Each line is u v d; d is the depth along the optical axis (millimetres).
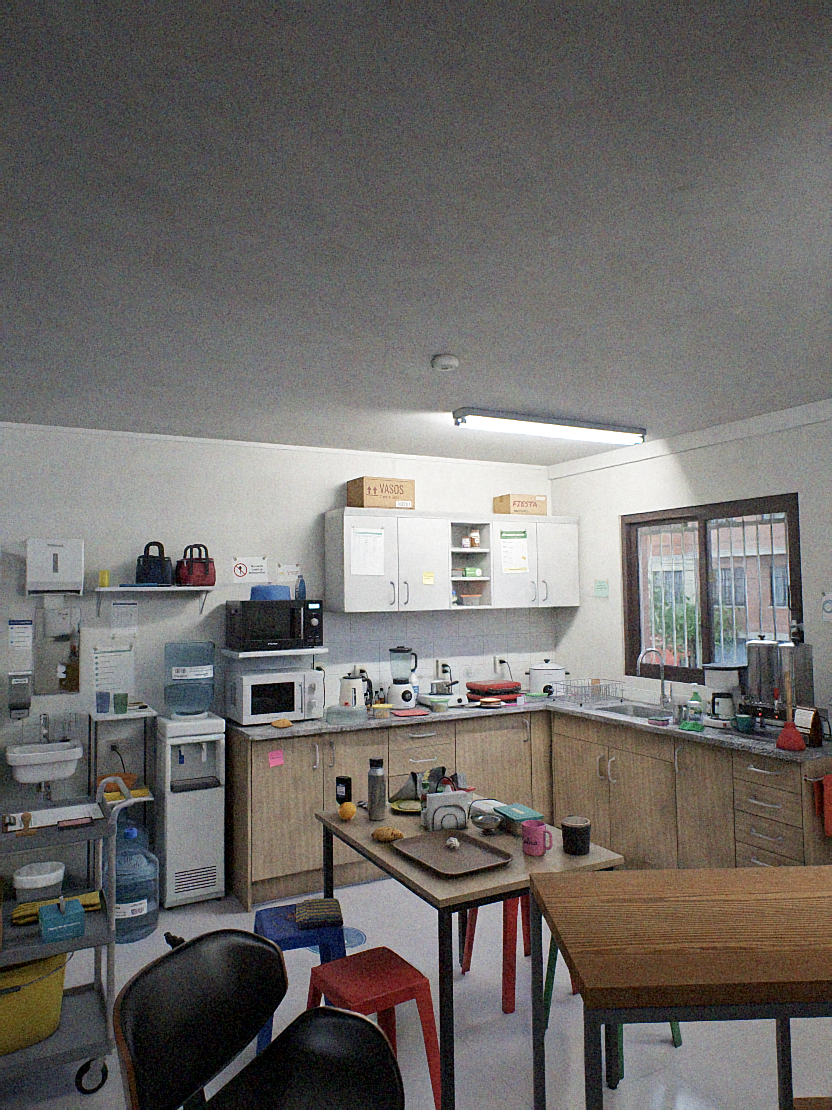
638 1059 2627
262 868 3918
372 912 3858
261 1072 1857
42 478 4058
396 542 4677
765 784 3433
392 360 3011
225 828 4284
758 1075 2532
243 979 1951
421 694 4824
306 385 3359
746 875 1684
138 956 3423
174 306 2415
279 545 4656
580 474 5374
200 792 3997
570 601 5291
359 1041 1863
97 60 1299
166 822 3912
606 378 3311
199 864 3975
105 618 4168
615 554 5054
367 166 1634
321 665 4690
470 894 2226
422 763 4387
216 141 1536
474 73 1344
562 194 1761
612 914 1491
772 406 3868
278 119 1467
